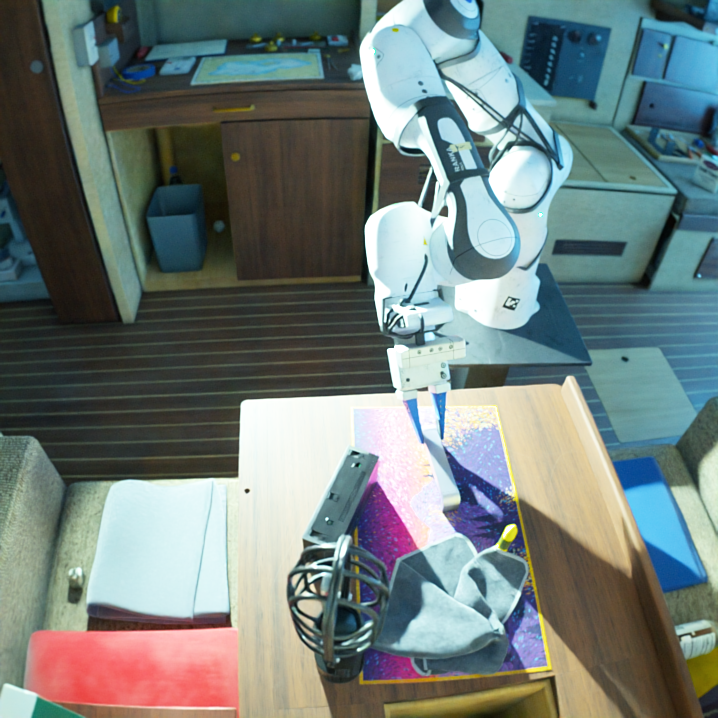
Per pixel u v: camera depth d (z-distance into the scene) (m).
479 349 1.122
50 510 0.974
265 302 2.138
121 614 0.866
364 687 0.590
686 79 2.232
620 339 2.080
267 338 2.003
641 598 0.657
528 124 0.925
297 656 0.613
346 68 1.740
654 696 0.571
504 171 0.889
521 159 0.892
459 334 1.150
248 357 1.936
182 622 0.878
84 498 1.035
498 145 0.936
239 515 0.741
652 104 2.507
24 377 1.826
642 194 2.007
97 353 1.921
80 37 1.321
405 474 0.797
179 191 2.151
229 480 1.093
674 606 0.913
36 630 0.838
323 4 2.285
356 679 0.597
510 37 2.104
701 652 0.803
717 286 2.326
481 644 0.594
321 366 1.920
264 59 1.784
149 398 1.791
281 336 2.013
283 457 0.810
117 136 1.747
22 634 0.786
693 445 1.128
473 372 1.293
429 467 0.807
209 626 0.882
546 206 0.940
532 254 1.050
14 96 1.352
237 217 1.952
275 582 0.678
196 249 2.098
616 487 0.742
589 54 2.160
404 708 0.595
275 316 2.085
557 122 2.381
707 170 1.998
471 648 0.592
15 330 1.989
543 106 1.725
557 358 1.114
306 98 1.658
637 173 2.076
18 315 2.048
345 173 1.870
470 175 0.700
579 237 2.144
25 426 1.680
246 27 2.326
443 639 0.605
